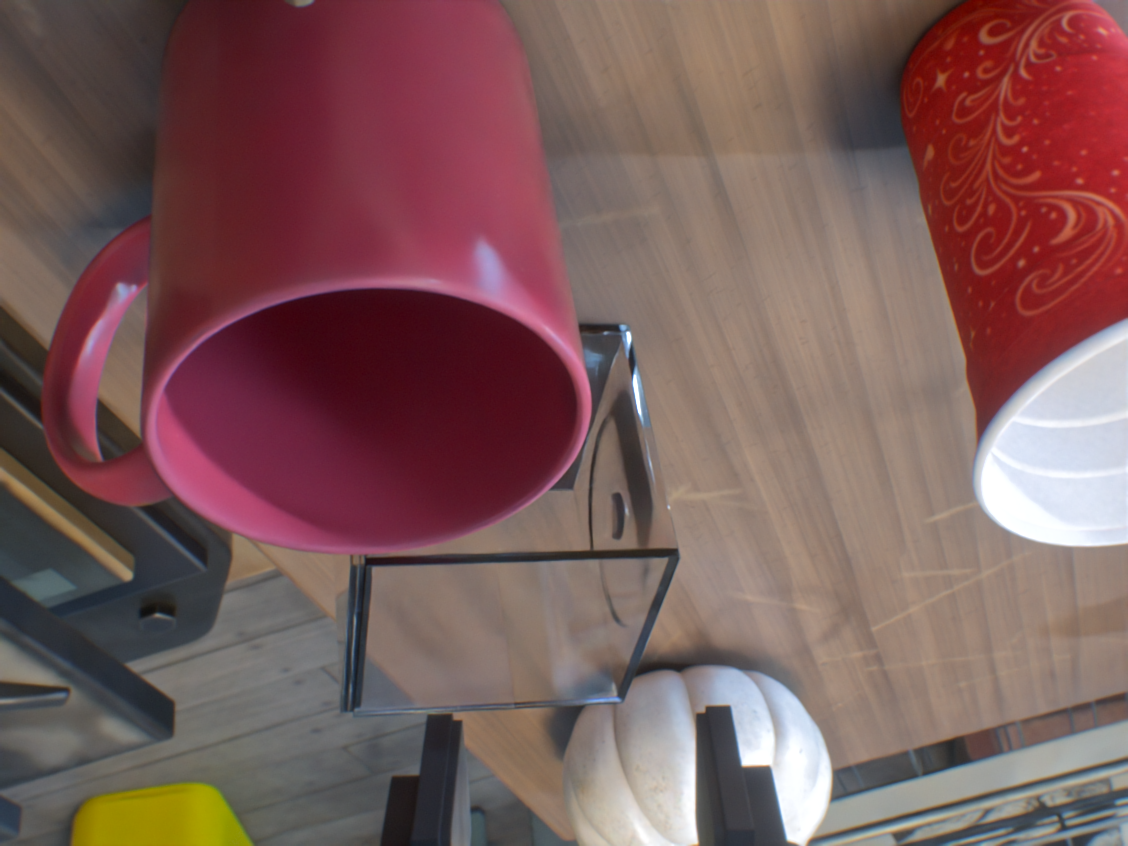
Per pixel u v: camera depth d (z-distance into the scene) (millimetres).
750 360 413
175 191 260
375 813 2822
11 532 684
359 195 239
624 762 523
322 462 298
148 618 791
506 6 306
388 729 2543
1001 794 730
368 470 300
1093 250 262
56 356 310
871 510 486
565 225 360
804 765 533
